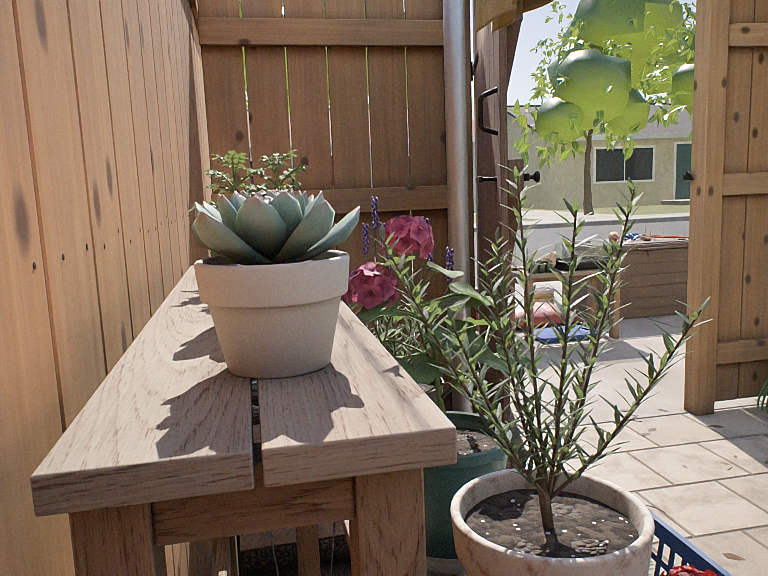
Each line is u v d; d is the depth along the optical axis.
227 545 1.094
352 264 2.512
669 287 4.932
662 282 4.914
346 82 2.414
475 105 2.409
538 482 0.516
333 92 2.409
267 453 0.307
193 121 2.026
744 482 2.233
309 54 2.374
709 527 1.958
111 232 0.701
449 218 1.508
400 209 2.481
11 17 0.435
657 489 2.207
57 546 0.453
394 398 0.372
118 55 0.818
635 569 0.467
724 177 2.742
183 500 0.337
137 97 0.946
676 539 1.454
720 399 2.934
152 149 1.064
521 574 0.461
